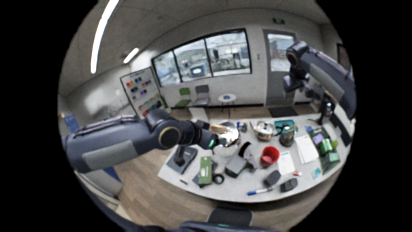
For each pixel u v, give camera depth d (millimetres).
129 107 2700
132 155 88
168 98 3199
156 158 1486
